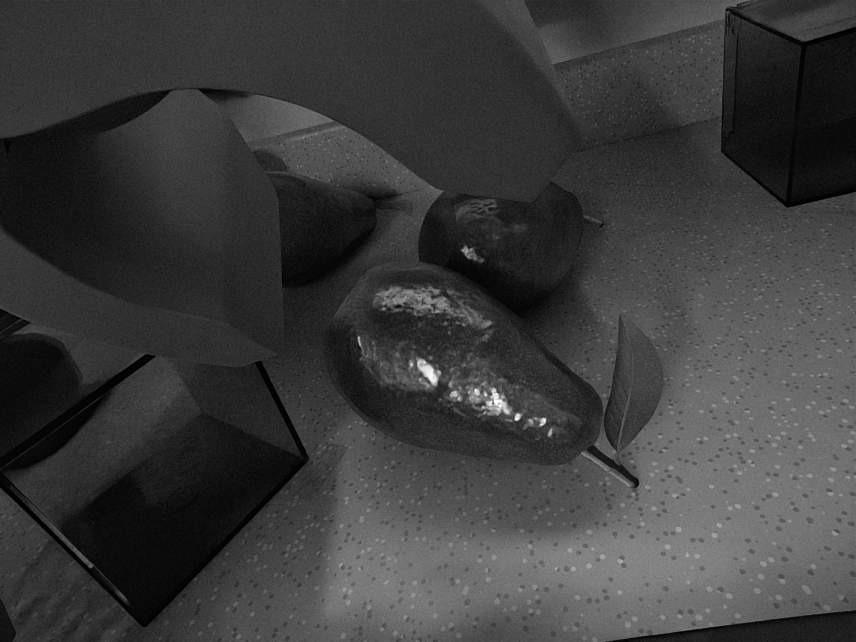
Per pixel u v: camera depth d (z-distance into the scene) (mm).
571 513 214
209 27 78
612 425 209
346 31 82
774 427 223
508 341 213
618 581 191
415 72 90
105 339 127
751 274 296
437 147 103
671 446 227
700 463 218
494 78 96
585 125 451
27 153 107
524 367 208
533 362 211
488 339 211
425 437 222
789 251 303
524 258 269
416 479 243
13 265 103
